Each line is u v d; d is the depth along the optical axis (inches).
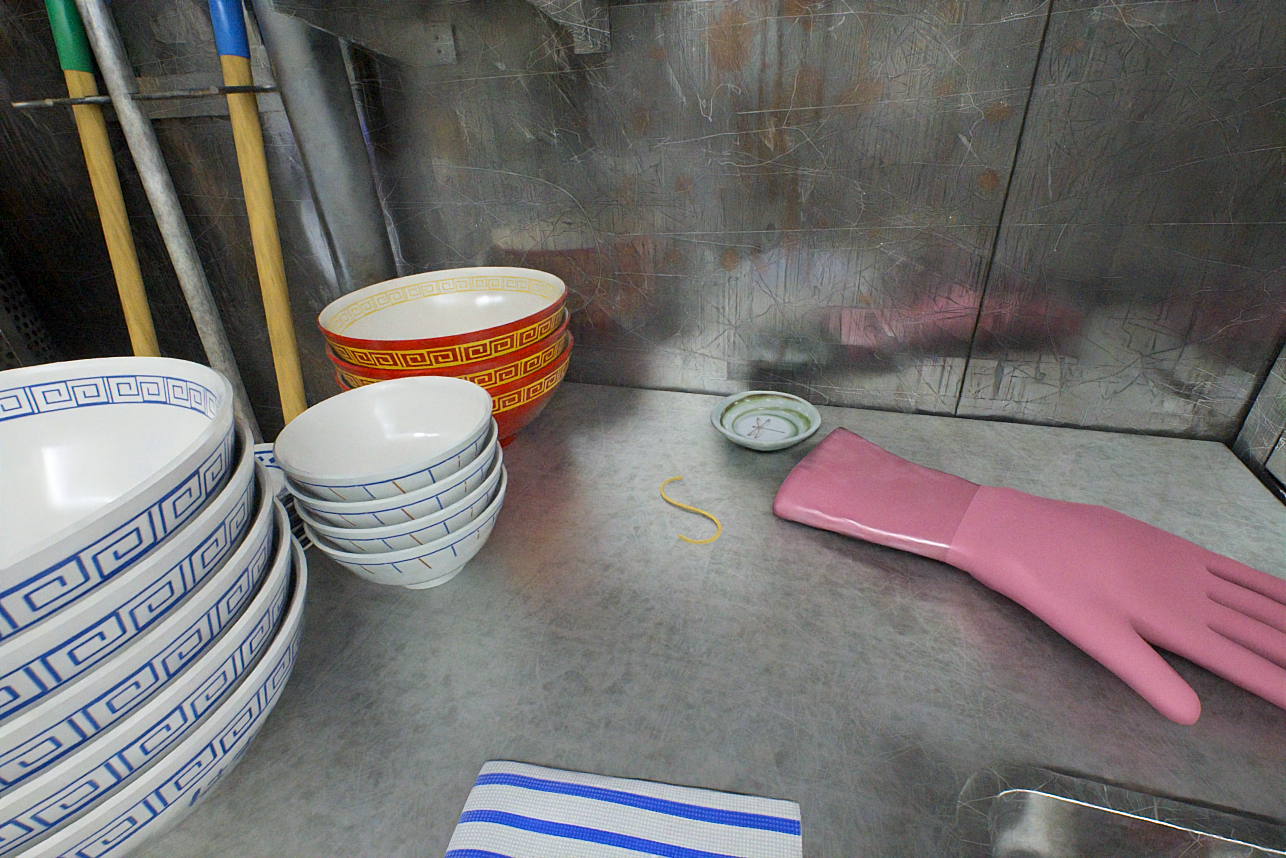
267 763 11.71
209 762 8.85
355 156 22.13
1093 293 18.98
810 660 13.14
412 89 22.42
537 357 18.77
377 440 16.08
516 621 14.55
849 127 18.79
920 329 21.10
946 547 14.71
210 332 26.91
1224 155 16.45
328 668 13.62
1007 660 12.89
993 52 16.86
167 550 7.78
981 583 14.85
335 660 13.81
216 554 8.79
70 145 28.82
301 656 13.96
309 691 13.11
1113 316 19.12
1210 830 8.29
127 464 11.54
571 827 10.19
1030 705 11.95
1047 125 17.29
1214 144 16.40
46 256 33.29
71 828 7.41
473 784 11.15
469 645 13.98
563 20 16.41
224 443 9.10
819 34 17.86
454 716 12.40
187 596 8.39
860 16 17.37
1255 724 11.38
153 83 25.44
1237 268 17.57
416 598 15.40
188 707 8.37
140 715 7.72
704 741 11.65
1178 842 8.42
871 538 15.67
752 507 17.97
